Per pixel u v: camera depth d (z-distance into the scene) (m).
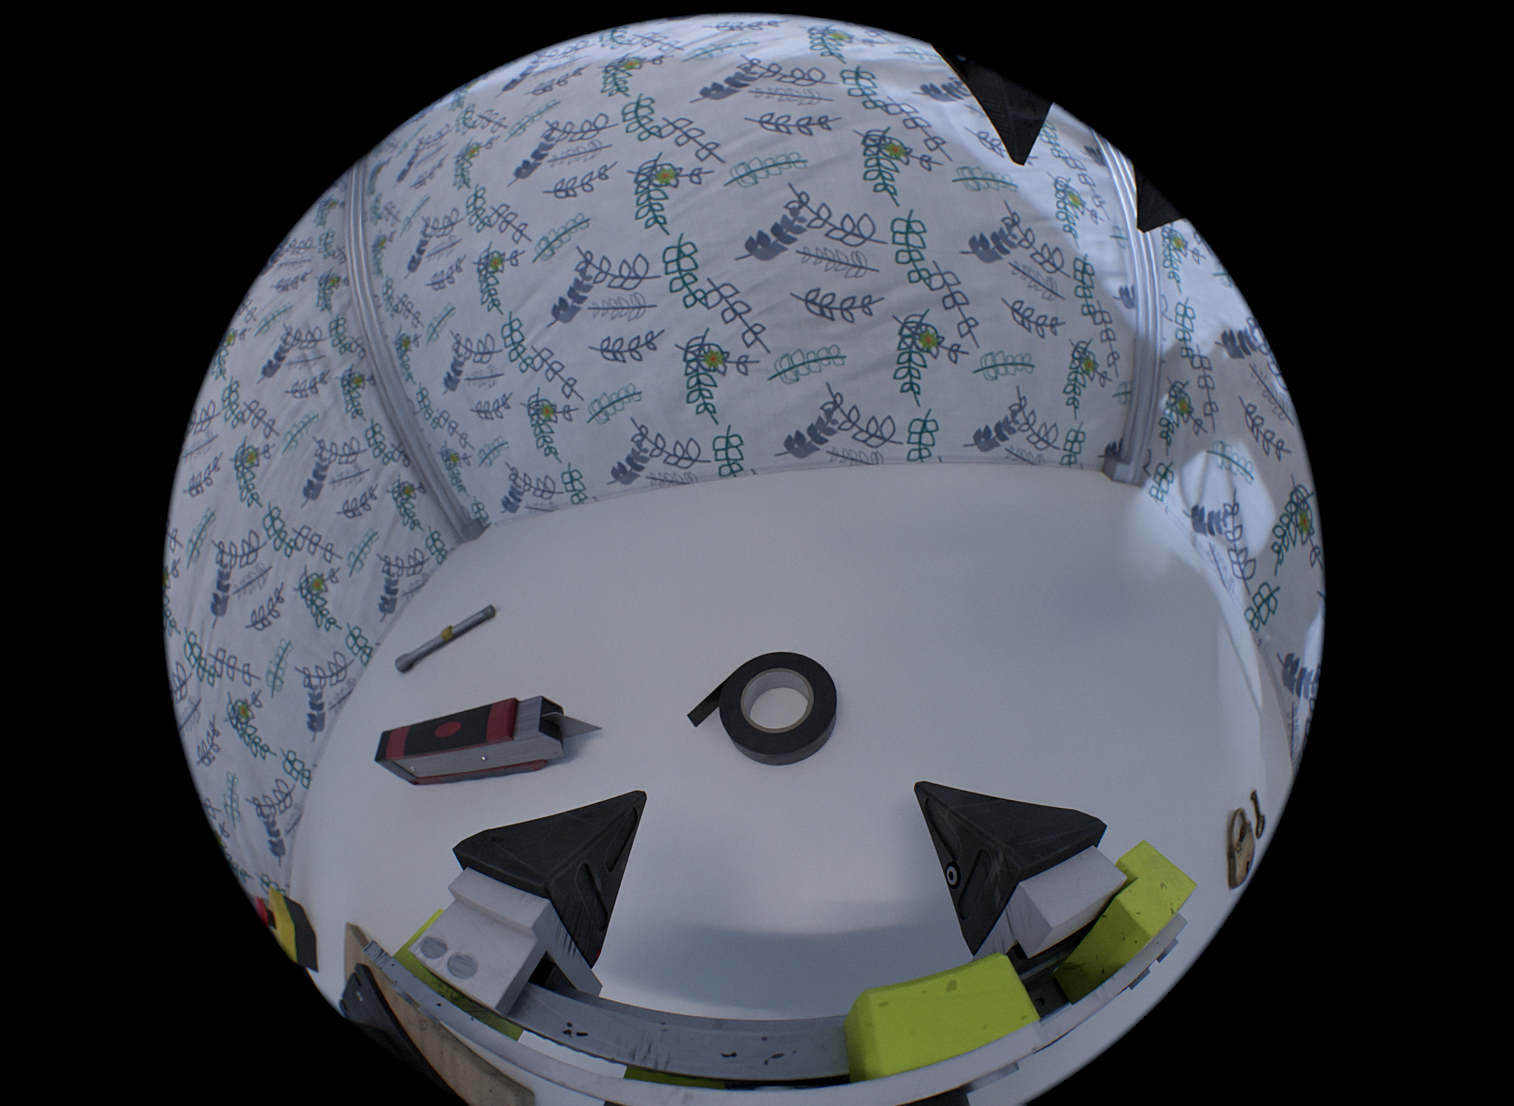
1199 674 0.095
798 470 0.378
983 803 0.069
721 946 0.099
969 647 0.179
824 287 0.238
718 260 0.229
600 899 0.061
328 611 0.242
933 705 0.161
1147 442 0.209
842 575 0.244
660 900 0.117
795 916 0.105
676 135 0.121
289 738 0.144
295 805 0.114
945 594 0.211
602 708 0.201
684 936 0.103
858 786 0.142
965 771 0.132
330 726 0.218
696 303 0.262
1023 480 0.292
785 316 0.265
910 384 0.291
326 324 0.126
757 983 0.084
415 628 0.328
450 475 0.422
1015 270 0.171
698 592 0.261
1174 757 0.078
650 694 0.203
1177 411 0.139
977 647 0.178
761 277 0.239
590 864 0.061
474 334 0.271
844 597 0.229
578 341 0.291
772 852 0.128
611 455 0.390
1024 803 0.061
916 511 0.283
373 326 0.209
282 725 0.137
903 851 0.115
